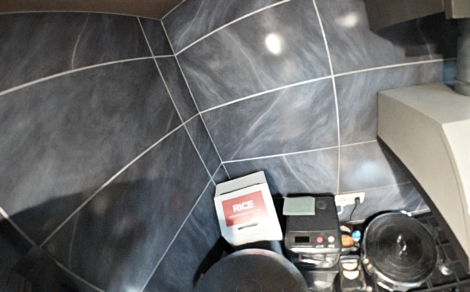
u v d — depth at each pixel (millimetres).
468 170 109
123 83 385
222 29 494
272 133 665
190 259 514
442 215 155
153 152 470
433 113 192
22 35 121
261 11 420
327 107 525
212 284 410
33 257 122
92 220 261
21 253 107
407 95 303
